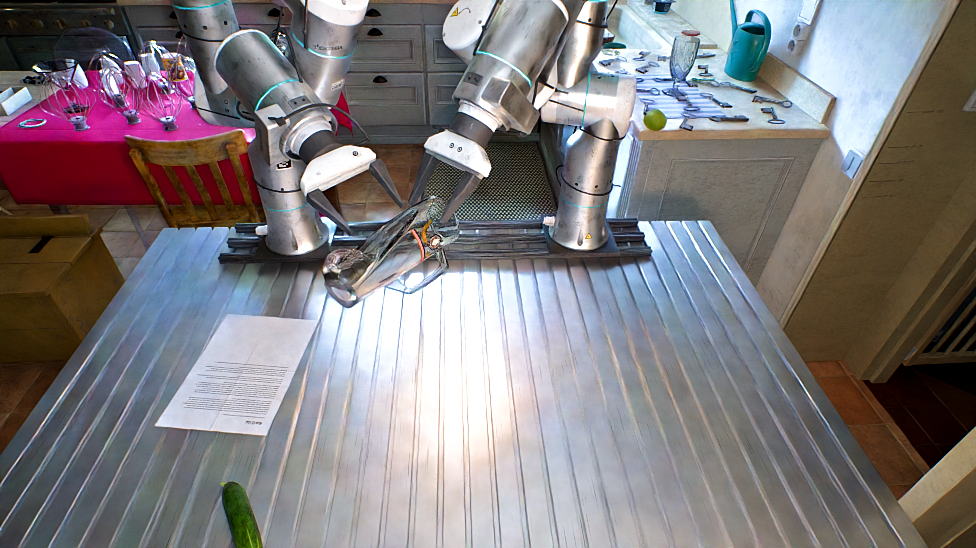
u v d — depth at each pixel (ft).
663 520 2.863
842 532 2.792
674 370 3.618
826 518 2.848
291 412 3.301
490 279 4.318
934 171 5.253
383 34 10.240
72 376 3.483
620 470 3.044
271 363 3.598
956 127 4.955
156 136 6.321
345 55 2.753
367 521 2.790
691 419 3.316
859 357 6.778
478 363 3.633
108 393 3.384
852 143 5.414
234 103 3.641
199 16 3.266
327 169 2.569
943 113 4.853
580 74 3.739
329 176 2.562
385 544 2.702
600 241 4.529
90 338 3.742
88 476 2.955
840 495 2.950
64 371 3.513
